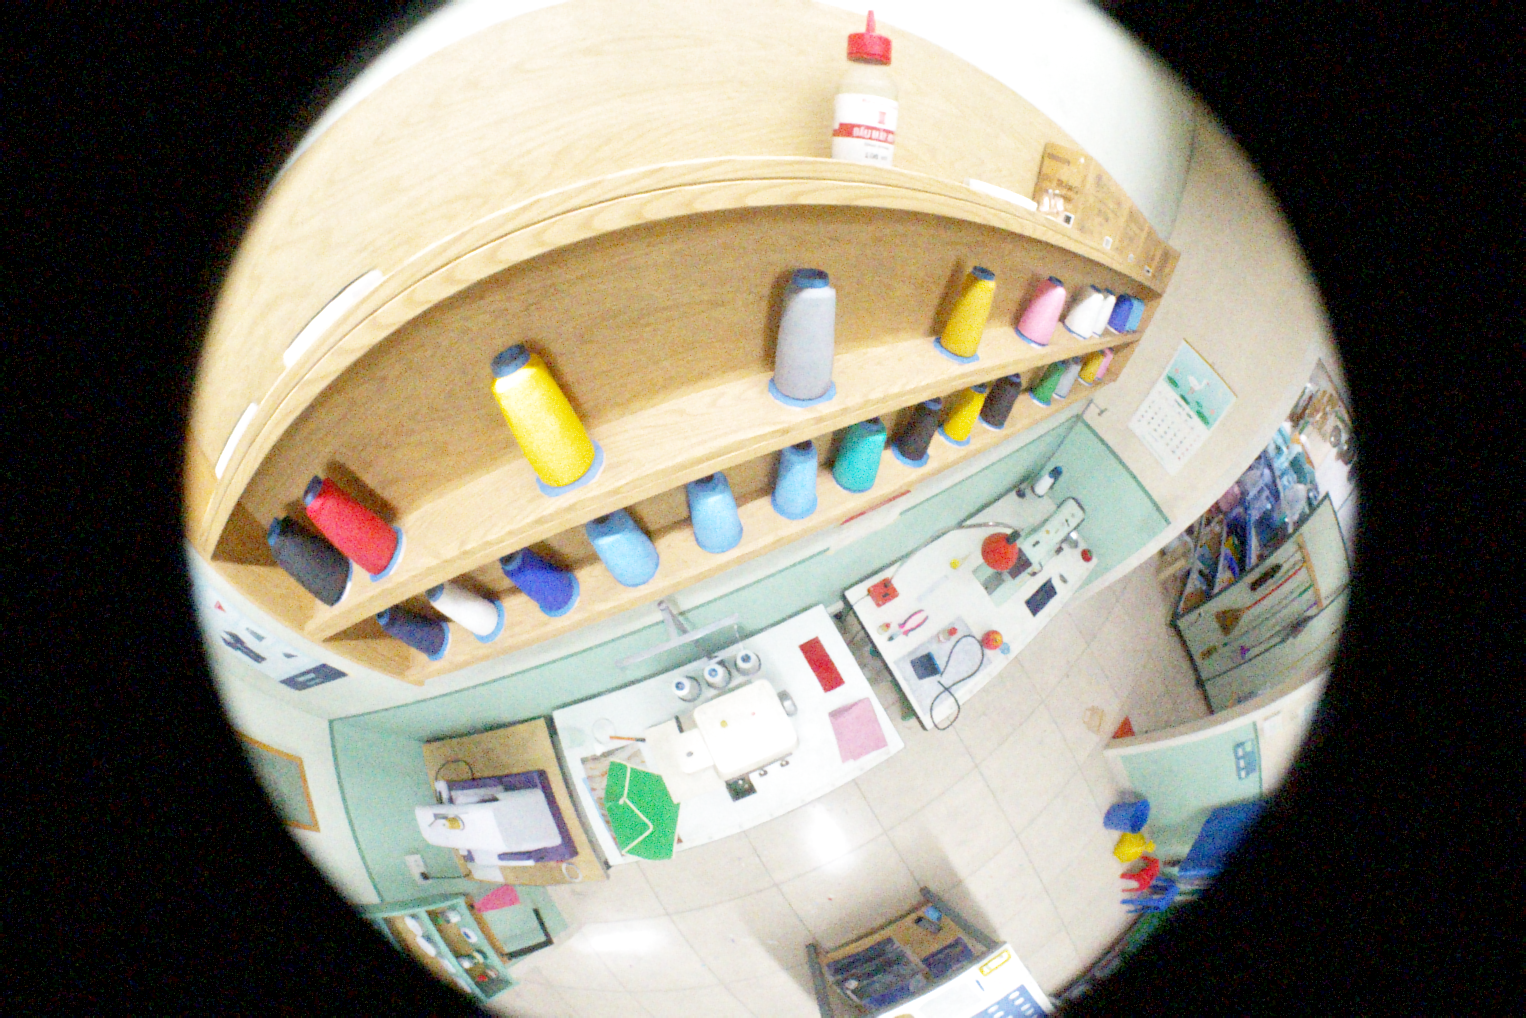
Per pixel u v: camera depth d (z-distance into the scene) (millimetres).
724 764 612
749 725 666
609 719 883
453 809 416
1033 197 245
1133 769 885
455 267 84
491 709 709
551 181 123
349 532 140
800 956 677
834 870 1030
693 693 801
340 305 61
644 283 206
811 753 849
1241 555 1168
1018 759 1276
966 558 1211
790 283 223
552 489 232
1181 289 477
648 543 369
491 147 85
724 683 834
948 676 964
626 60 78
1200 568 1612
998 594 1124
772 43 92
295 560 102
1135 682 1370
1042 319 365
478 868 450
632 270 195
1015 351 381
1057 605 1079
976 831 1065
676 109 118
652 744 782
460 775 688
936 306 341
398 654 266
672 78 99
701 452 243
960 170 205
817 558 811
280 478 91
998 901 726
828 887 969
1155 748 769
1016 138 175
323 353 58
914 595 1142
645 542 359
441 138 59
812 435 285
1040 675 1551
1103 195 181
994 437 517
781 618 1118
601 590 375
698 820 717
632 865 1000
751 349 292
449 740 761
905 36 88
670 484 251
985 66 108
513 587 368
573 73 72
